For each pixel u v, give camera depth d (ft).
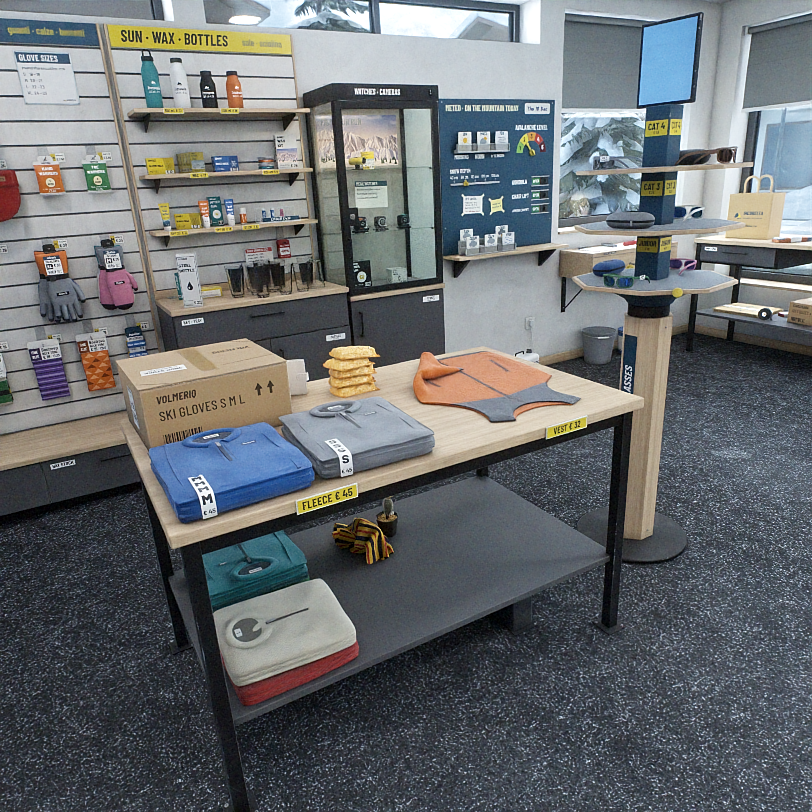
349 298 11.267
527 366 6.865
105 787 5.211
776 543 8.018
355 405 5.385
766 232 14.339
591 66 14.355
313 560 6.594
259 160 10.697
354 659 5.202
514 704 5.808
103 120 9.811
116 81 9.717
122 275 10.045
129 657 6.652
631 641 6.499
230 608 5.408
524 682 6.051
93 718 5.903
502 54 12.917
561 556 6.436
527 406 5.730
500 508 7.416
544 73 13.533
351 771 5.236
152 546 8.704
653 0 14.428
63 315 9.803
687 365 15.222
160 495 4.452
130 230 10.385
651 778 5.039
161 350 11.205
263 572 5.688
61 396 10.314
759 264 14.168
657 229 6.410
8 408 10.218
